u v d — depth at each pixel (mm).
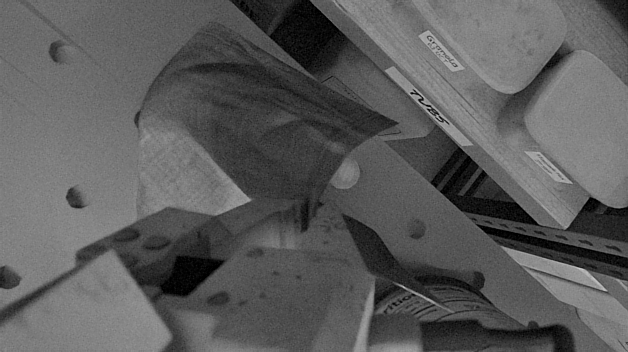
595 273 623
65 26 254
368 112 237
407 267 301
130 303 81
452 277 309
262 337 87
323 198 288
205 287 103
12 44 248
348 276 108
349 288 105
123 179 262
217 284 104
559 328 110
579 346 332
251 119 207
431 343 111
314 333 87
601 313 847
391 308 267
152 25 264
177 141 260
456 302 254
